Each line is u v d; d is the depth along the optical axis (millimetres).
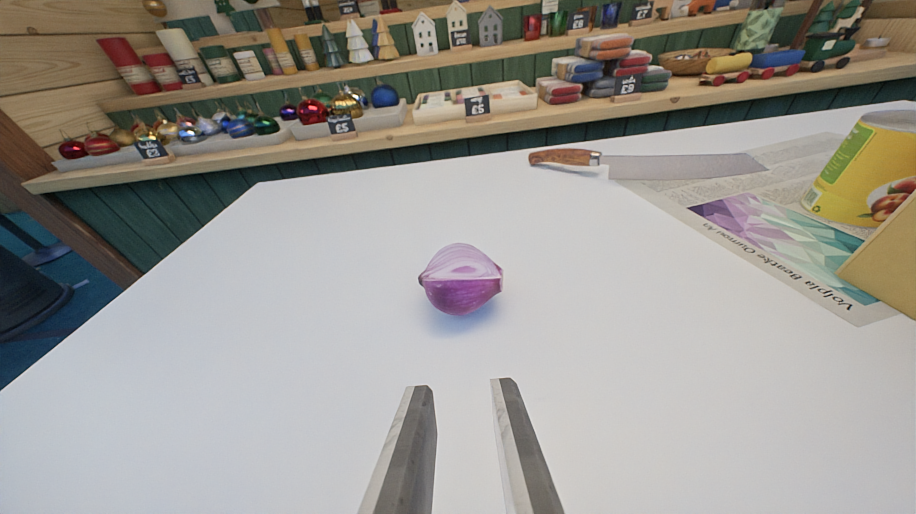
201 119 777
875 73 643
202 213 810
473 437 200
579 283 300
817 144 477
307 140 726
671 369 221
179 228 837
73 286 1728
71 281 1782
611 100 675
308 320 303
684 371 219
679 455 180
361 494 183
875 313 238
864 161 294
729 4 879
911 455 169
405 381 238
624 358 232
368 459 197
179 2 1012
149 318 334
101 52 929
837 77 644
